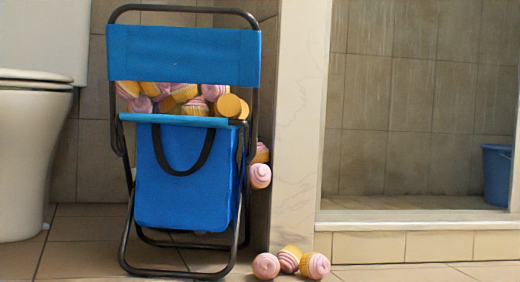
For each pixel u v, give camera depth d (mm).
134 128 2210
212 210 1377
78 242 1604
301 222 1468
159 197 1384
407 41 2479
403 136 2506
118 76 1316
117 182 2208
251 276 1371
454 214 1607
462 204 2364
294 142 1448
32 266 1362
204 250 1586
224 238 1734
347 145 2442
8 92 1419
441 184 2571
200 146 1366
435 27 2508
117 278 1309
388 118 2483
